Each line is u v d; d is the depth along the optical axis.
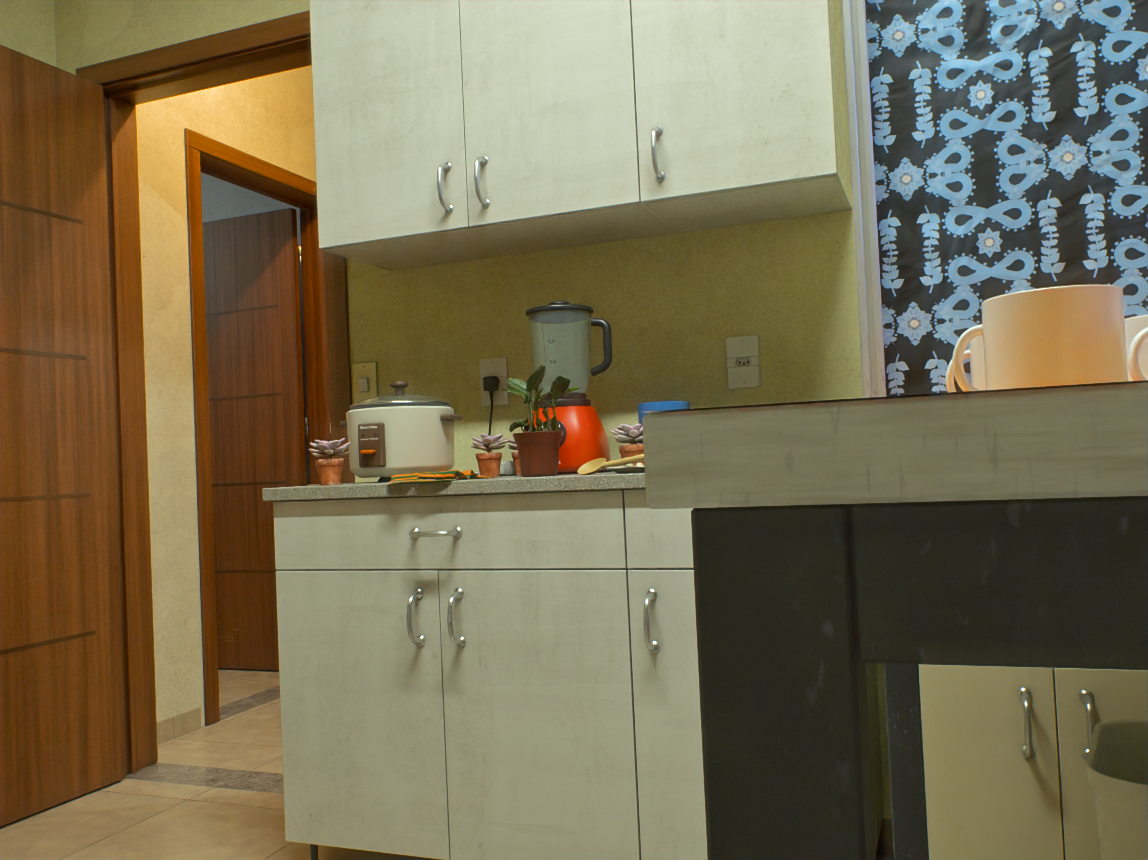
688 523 1.764
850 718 0.255
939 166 1.316
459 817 1.926
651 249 2.327
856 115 1.328
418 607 1.964
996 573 0.244
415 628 1.966
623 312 2.351
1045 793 1.604
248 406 4.443
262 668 4.402
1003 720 1.628
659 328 2.318
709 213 2.132
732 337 2.245
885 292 1.338
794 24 1.902
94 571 2.818
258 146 3.920
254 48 2.756
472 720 1.918
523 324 2.447
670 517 1.776
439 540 1.948
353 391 2.617
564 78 2.077
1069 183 1.262
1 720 2.532
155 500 3.315
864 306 1.319
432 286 2.542
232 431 4.474
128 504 2.997
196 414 3.502
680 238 2.302
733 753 0.265
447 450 2.245
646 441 0.265
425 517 1.960
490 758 1.903
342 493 2.014
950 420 0.238
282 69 2.884
